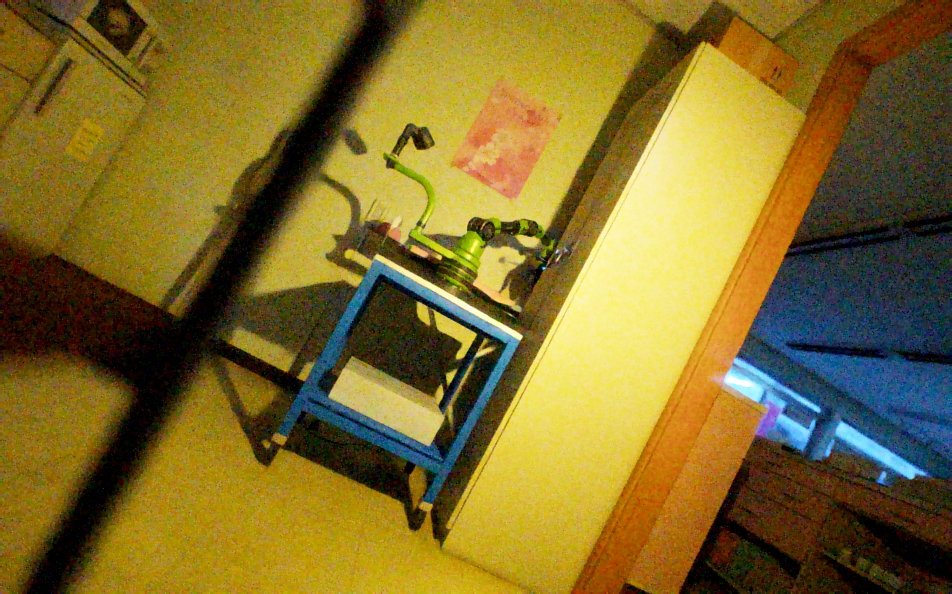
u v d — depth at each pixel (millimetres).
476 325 1387
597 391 1411
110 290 294
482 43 2214
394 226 1842
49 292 234
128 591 669
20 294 211
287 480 1253
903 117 2133
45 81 1479
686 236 1459
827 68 1565
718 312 1442
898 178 2480
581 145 2303
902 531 2017
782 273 4124
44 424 931
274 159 295
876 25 1424
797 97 1672
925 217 2594
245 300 2042
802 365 6154
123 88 1791
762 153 1504
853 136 2382
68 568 276
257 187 294
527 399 1374
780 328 5350
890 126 2214
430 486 1373
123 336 252
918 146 2233
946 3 1218
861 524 2362
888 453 12122
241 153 2034
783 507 2554
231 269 291
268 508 1073
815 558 2315
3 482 732
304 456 1465
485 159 2218
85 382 1181
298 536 1029
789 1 1917
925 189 2451
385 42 308
